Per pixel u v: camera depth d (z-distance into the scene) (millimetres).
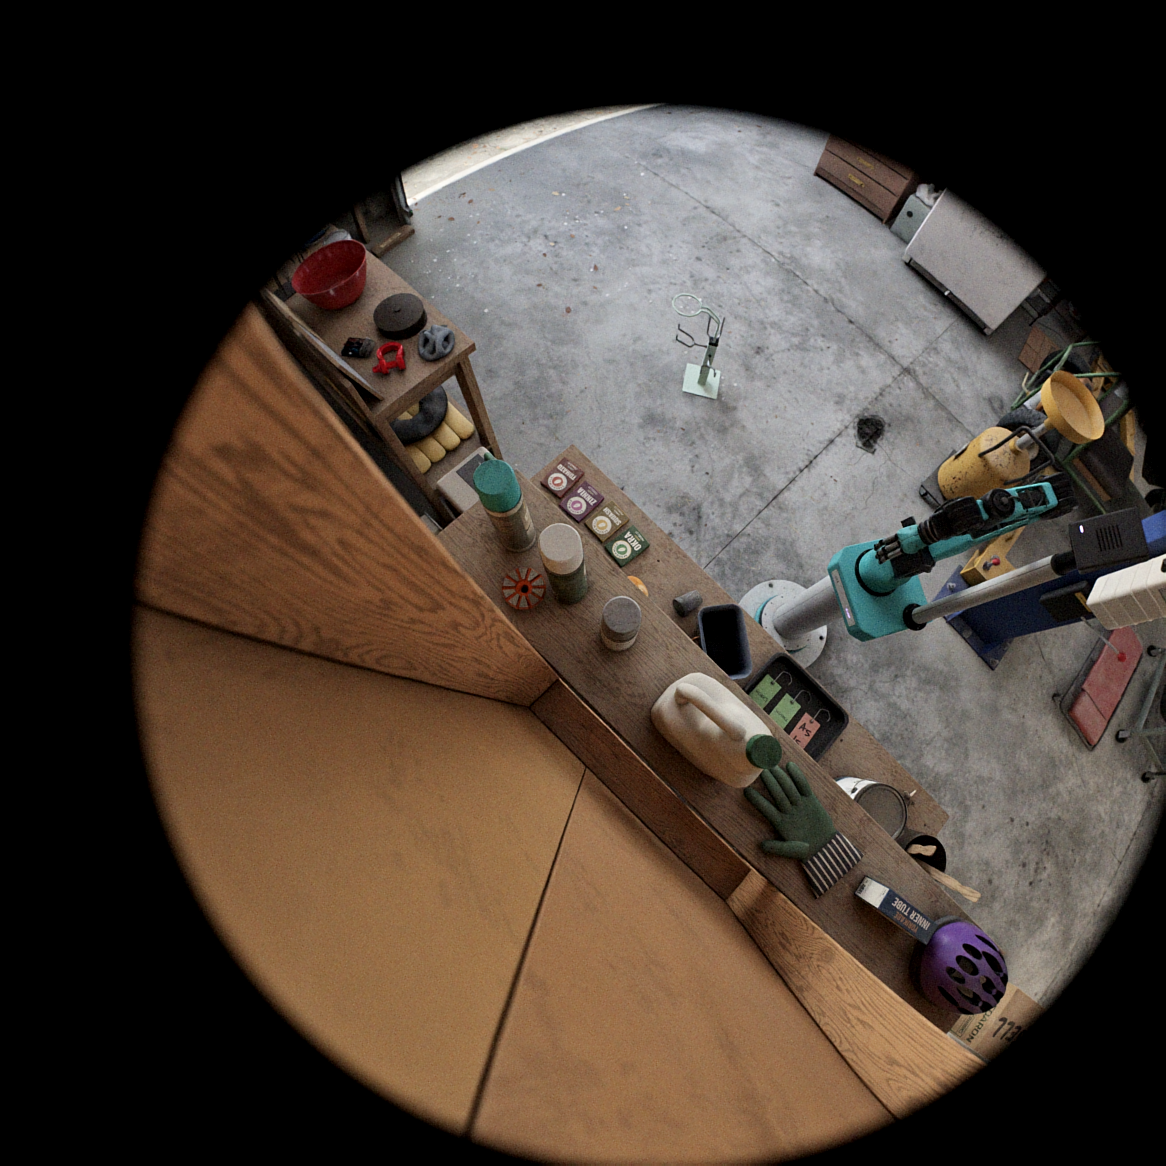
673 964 296
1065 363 2641
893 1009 430
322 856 117
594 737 932
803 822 829
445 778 248
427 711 324
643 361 2540
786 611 2055
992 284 2581
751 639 1429
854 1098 311
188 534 116
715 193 2886
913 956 811
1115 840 2423
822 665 2357
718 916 661
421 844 169
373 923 112
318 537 166
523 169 2736
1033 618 2103
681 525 2392
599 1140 101
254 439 115
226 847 88
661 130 2994
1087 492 2617
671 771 840
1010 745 2424
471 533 869
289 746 144
